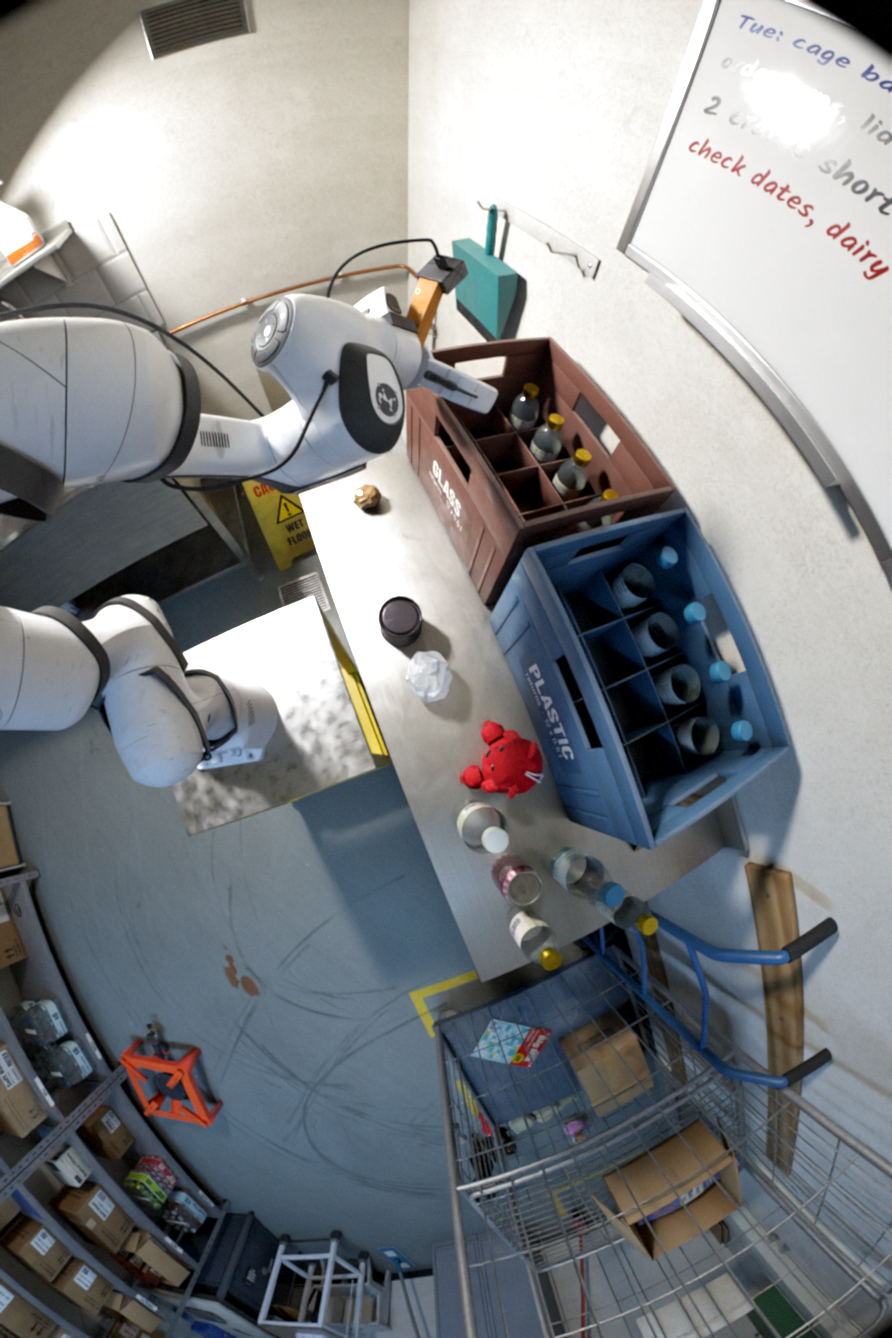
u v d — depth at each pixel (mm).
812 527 327
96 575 1075
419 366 349
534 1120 1228
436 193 562
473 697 697
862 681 317
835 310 150
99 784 1488
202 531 1492
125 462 178
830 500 286
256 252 712
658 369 434
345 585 730
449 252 699
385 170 553
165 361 159
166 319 798
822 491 292
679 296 285
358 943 1409
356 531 751
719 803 405
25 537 752
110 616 363
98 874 1412
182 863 1444
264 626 784
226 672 766
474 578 707
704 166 136
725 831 646
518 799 668
